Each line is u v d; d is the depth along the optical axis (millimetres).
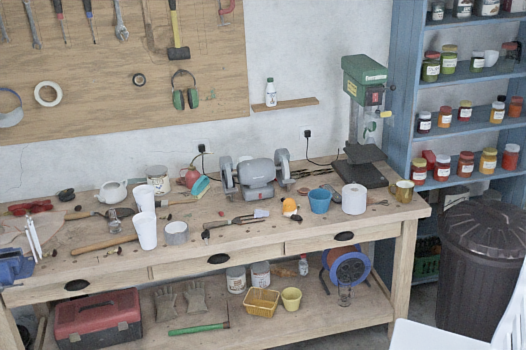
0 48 2200
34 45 2186
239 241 2169
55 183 2551
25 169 2482
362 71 2245
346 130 2817
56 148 2472
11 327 2159
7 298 2087
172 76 2397
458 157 3035
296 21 2473
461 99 2906
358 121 2809
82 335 2450
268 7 2409
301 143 2784
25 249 2168
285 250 2323
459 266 2532
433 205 3170
